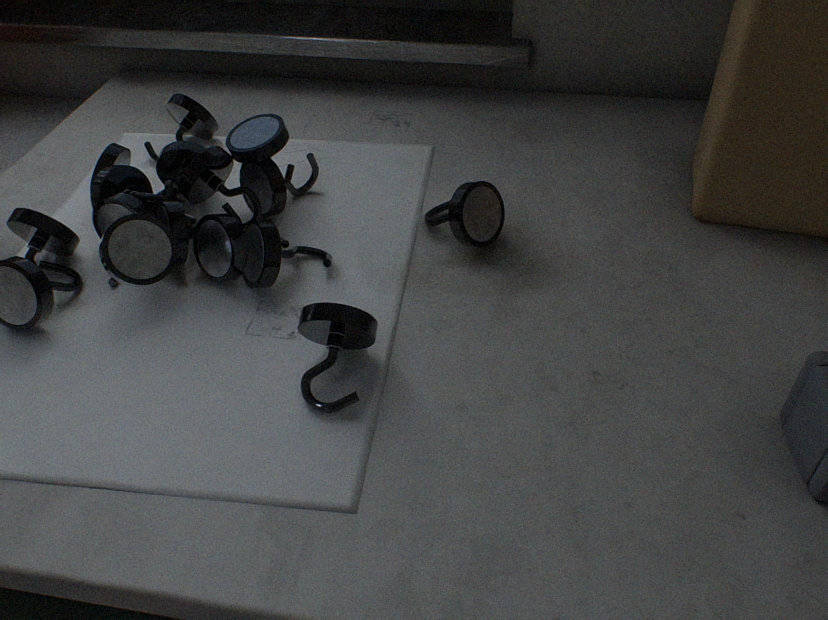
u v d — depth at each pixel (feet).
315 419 1.359
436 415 1.359
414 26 2.375
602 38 2.226
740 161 1.661
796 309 1.551
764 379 1.404
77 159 2.113
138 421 1.367
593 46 2.247
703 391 1.386
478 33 2.315
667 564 1.125
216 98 2.389
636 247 1.728
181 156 1.844
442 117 2.244
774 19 1.445
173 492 1.247
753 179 1.684
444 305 1.591
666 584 1.100
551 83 2.352
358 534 1.178
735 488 1.223
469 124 2.206
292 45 2.355
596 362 1.450
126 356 1.498
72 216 1.890
